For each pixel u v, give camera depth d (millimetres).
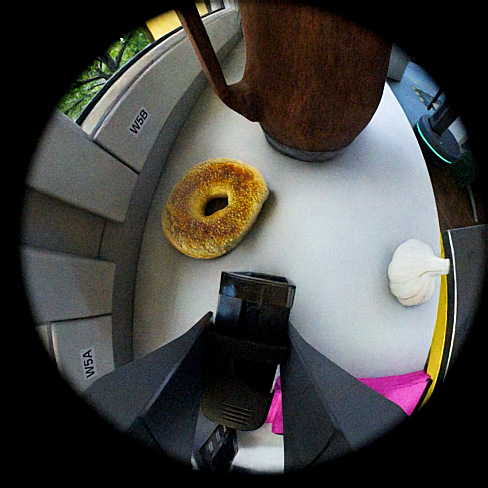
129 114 102
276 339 62
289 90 79
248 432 105
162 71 114
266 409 52
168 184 184
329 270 135
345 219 141
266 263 145
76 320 74
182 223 135
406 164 139
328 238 140
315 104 81
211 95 217
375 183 142
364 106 76
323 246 140
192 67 156
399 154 143
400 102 1051
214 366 60
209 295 148
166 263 162
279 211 153
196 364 55
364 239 134
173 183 183
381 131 153
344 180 149
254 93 93
